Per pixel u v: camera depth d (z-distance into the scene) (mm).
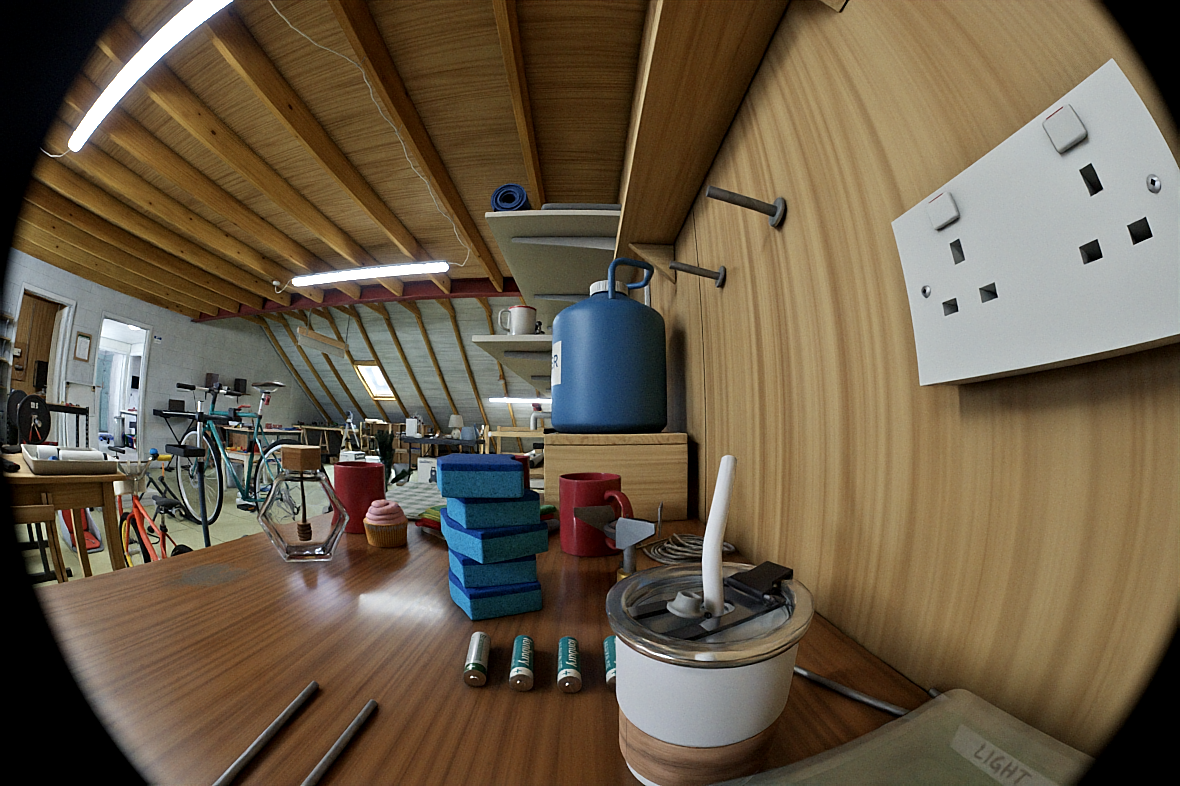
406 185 2074
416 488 780
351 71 1074
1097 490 56
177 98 600
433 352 6077
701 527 550
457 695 155
